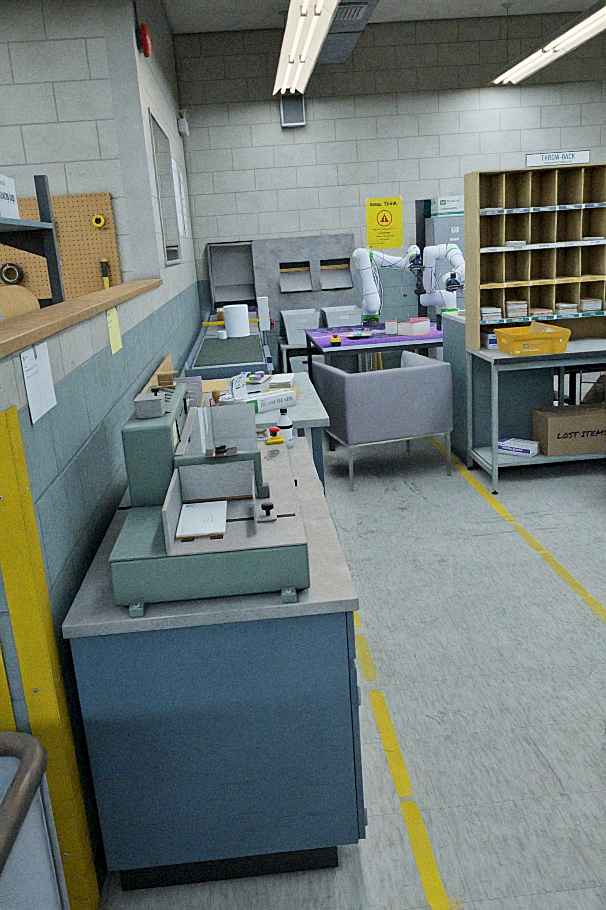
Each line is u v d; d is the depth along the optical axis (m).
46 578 1.647
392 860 1.908
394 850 1.939
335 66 7.172
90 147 4.165
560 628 2.947
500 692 2.568
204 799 1.785
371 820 2.044
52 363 1.847
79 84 4.081
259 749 1.761
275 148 7.321
